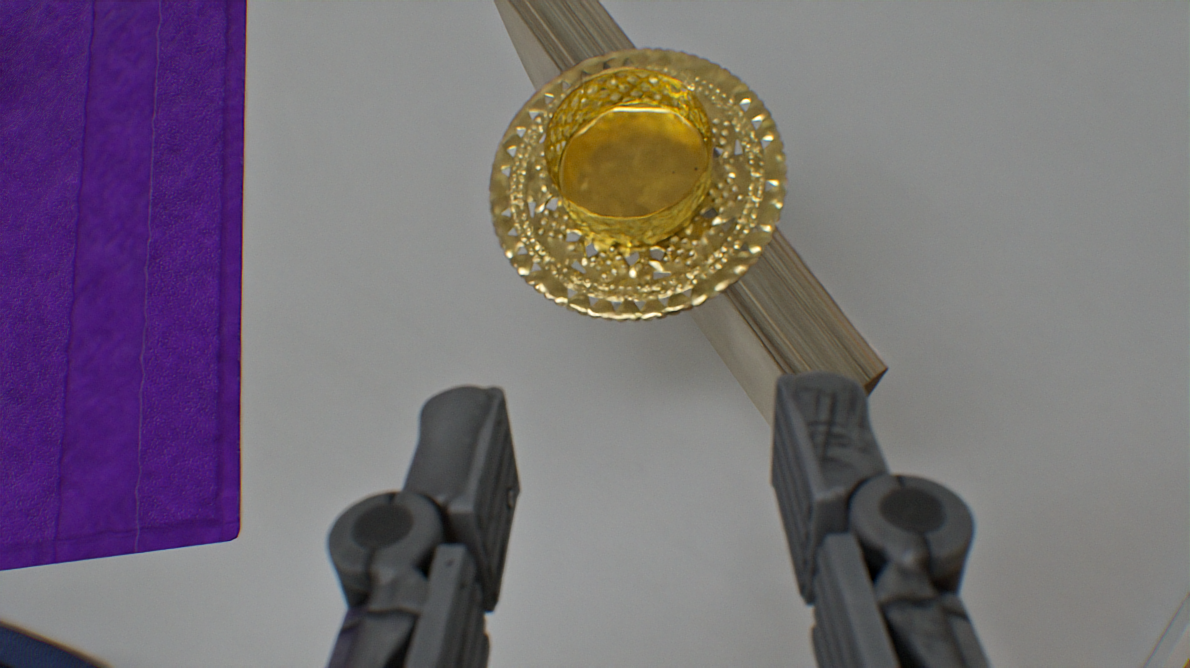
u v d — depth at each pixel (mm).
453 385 346
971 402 311
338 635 110
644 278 231
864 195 339
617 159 238
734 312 228
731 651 302
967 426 309
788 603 303
